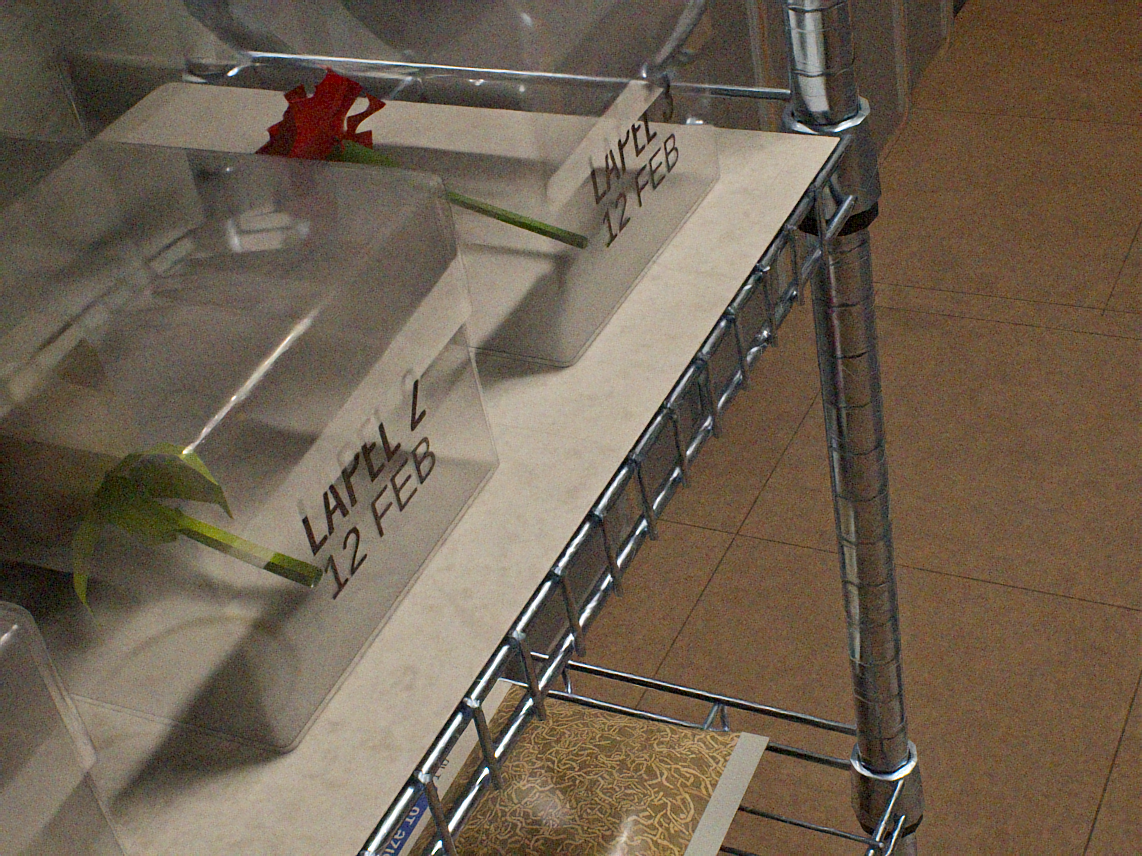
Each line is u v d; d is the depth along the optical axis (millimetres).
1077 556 1249
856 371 721
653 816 823
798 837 1096
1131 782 1088
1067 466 1326
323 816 427
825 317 709
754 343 602
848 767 915
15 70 747
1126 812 1071
